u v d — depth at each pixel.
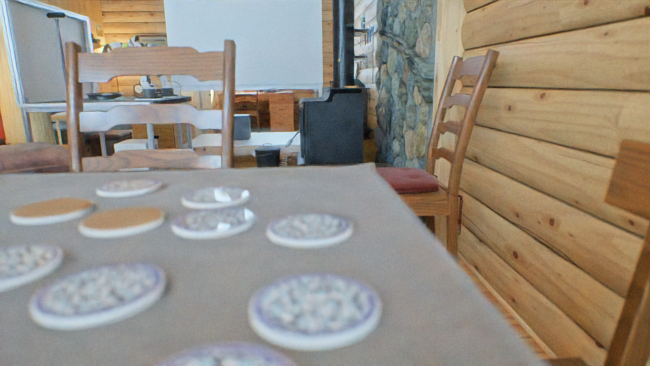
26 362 0.279
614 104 1.140
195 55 1.181
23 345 0.298
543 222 1.475
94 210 0.614
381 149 4.020
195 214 0.559
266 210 0.602
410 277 0.387
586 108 1.245
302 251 0.455
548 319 1.468
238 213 0.561
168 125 5.037
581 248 1.278
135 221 0.534
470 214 2.118
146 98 3.313
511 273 1.743
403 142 3.155
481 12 1.950
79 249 0.470
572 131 1.311
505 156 1.737
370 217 0.560
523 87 1.635
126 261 0.436
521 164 1.614
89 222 0.533
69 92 1.141
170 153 1.177
